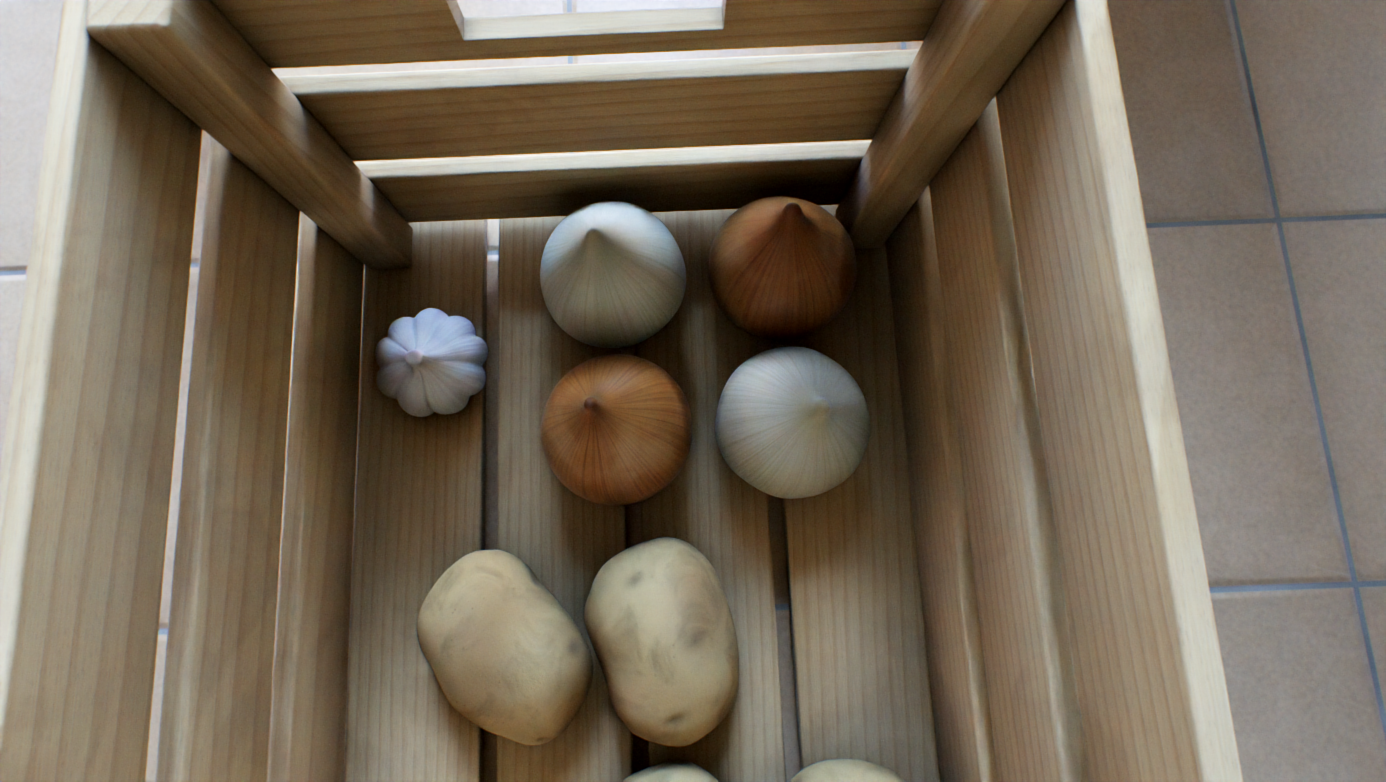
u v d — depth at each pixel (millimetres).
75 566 196
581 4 443
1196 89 428
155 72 224
